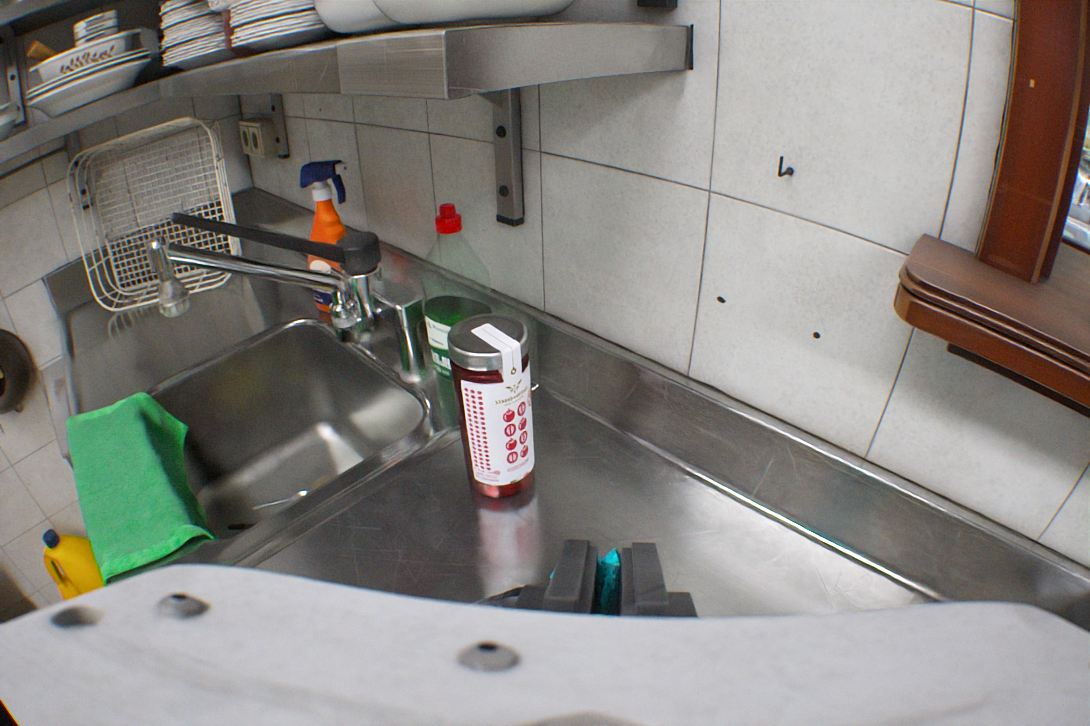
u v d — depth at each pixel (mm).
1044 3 204
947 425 405
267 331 907
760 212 459
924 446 428
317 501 592
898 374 425
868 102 350
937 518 423
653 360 619
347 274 733
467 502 590
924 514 432
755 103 415
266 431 958
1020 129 261
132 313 981
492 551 536
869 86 343
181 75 656
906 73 318
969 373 375
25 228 852
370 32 485
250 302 994
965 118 301
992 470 383
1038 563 351
